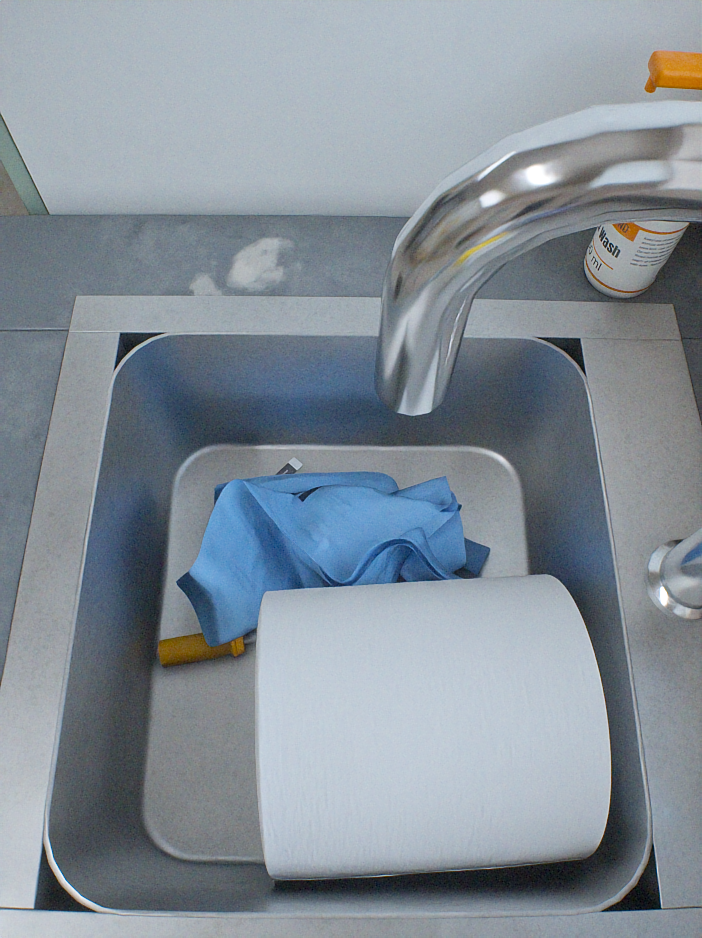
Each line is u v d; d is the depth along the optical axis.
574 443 0.524
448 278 0.160
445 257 0.155
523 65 0.451
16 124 0.491
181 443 0.637
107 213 0.574
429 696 0.397
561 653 0.411
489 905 0.382
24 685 0.412
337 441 0.664
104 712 0.472
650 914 0.368
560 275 0.548
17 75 0.455
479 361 0.546
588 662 0.408
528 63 0.450
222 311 0.524
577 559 0.512
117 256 0.548
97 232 0.558
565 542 0.538
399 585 0.478
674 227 0.465
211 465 0.659
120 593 0.508
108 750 0.477
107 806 0.472
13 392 0.496
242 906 0.379
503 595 0.451
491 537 0.635
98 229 0.559
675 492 0.471
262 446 0.667
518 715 0.393
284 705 0.394
